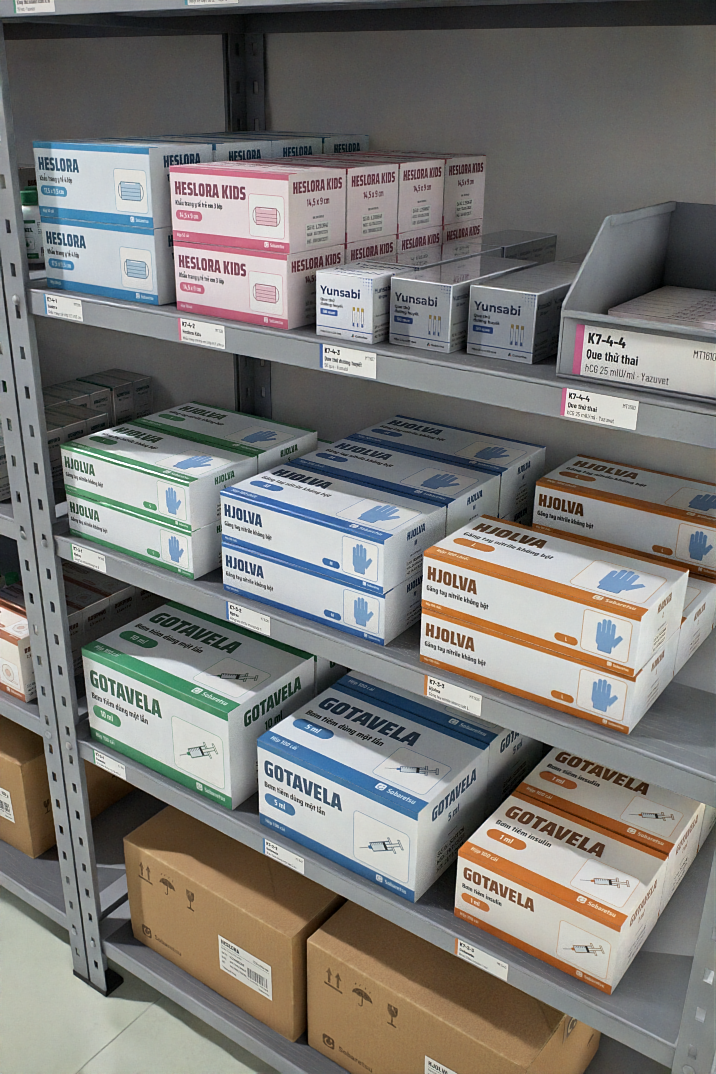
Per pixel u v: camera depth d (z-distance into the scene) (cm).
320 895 145.2
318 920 142.5
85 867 160.8
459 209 123.6
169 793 138.6
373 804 117.6
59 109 173.8
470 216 126.1
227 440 132.5
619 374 84.0
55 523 138.6
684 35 113.5
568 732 96.6
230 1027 148.7
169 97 159.0
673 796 122.3
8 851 181.5
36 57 173.1
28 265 137.2
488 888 112.6
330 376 158.0
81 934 165.5
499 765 130.3
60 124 174.8
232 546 117.8
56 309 120.3
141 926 160.6
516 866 111.1
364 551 106.3
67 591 166.8
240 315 106.0
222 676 135.6
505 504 125.7
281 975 141.7
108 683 141.0
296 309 103.2
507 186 131.3
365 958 134.7
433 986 130.6
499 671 101.0
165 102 159.8
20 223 123.4
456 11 126.0
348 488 117.3
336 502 113.4
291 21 140.0
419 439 133.6
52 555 136.1
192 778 136.6
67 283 120.8
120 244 113.7
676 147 117.8
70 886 162.5
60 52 169.5
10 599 164.0
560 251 130.0
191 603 123.0
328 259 105.4
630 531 115.2
